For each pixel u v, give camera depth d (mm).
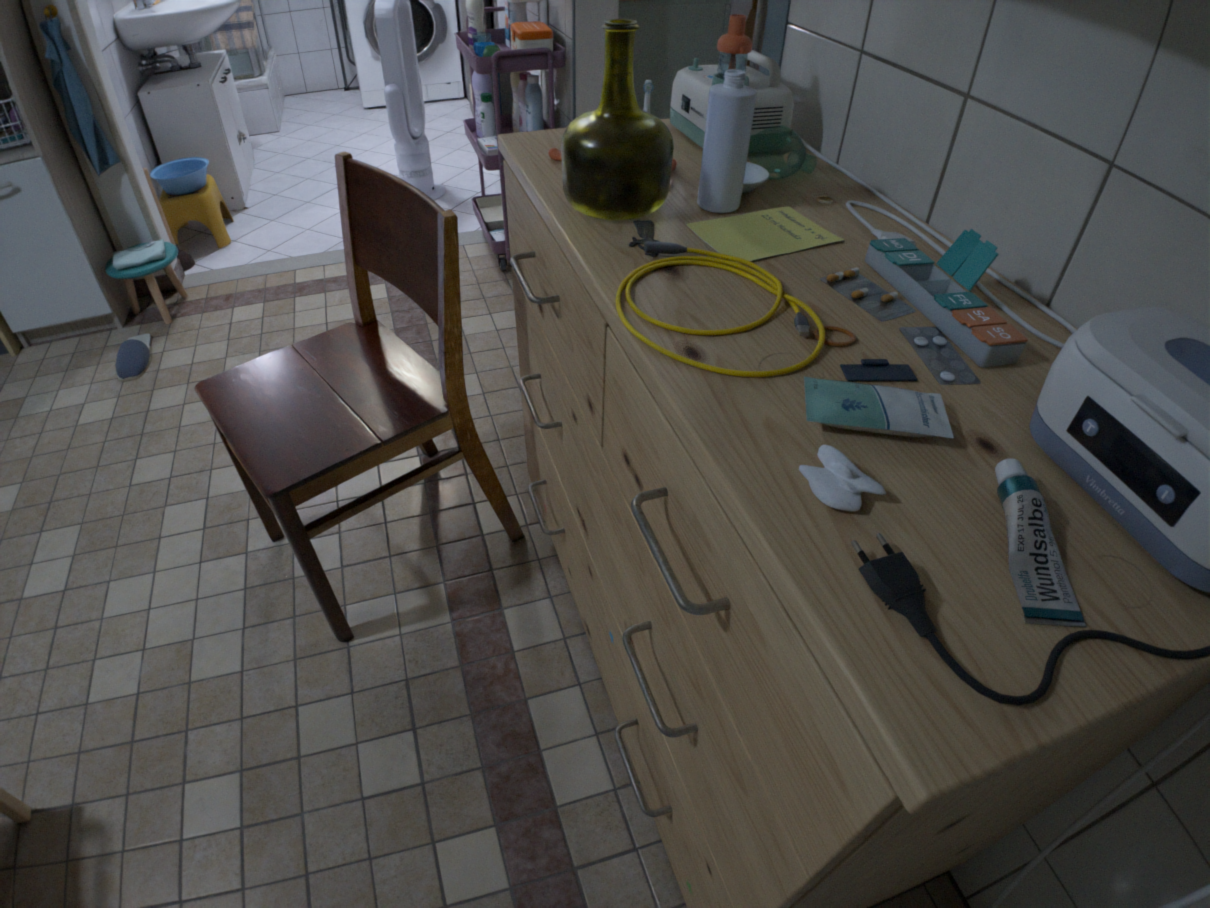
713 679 614
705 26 2126
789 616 446
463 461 1723
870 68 847
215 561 1482
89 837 1037
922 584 404
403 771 1153
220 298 2316
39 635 1324
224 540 1526
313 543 1524
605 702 1252
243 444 1110
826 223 804
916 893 999
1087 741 476
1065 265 650
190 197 2459
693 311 656
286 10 3867
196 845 1043
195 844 1044
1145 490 415
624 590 868
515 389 1939
